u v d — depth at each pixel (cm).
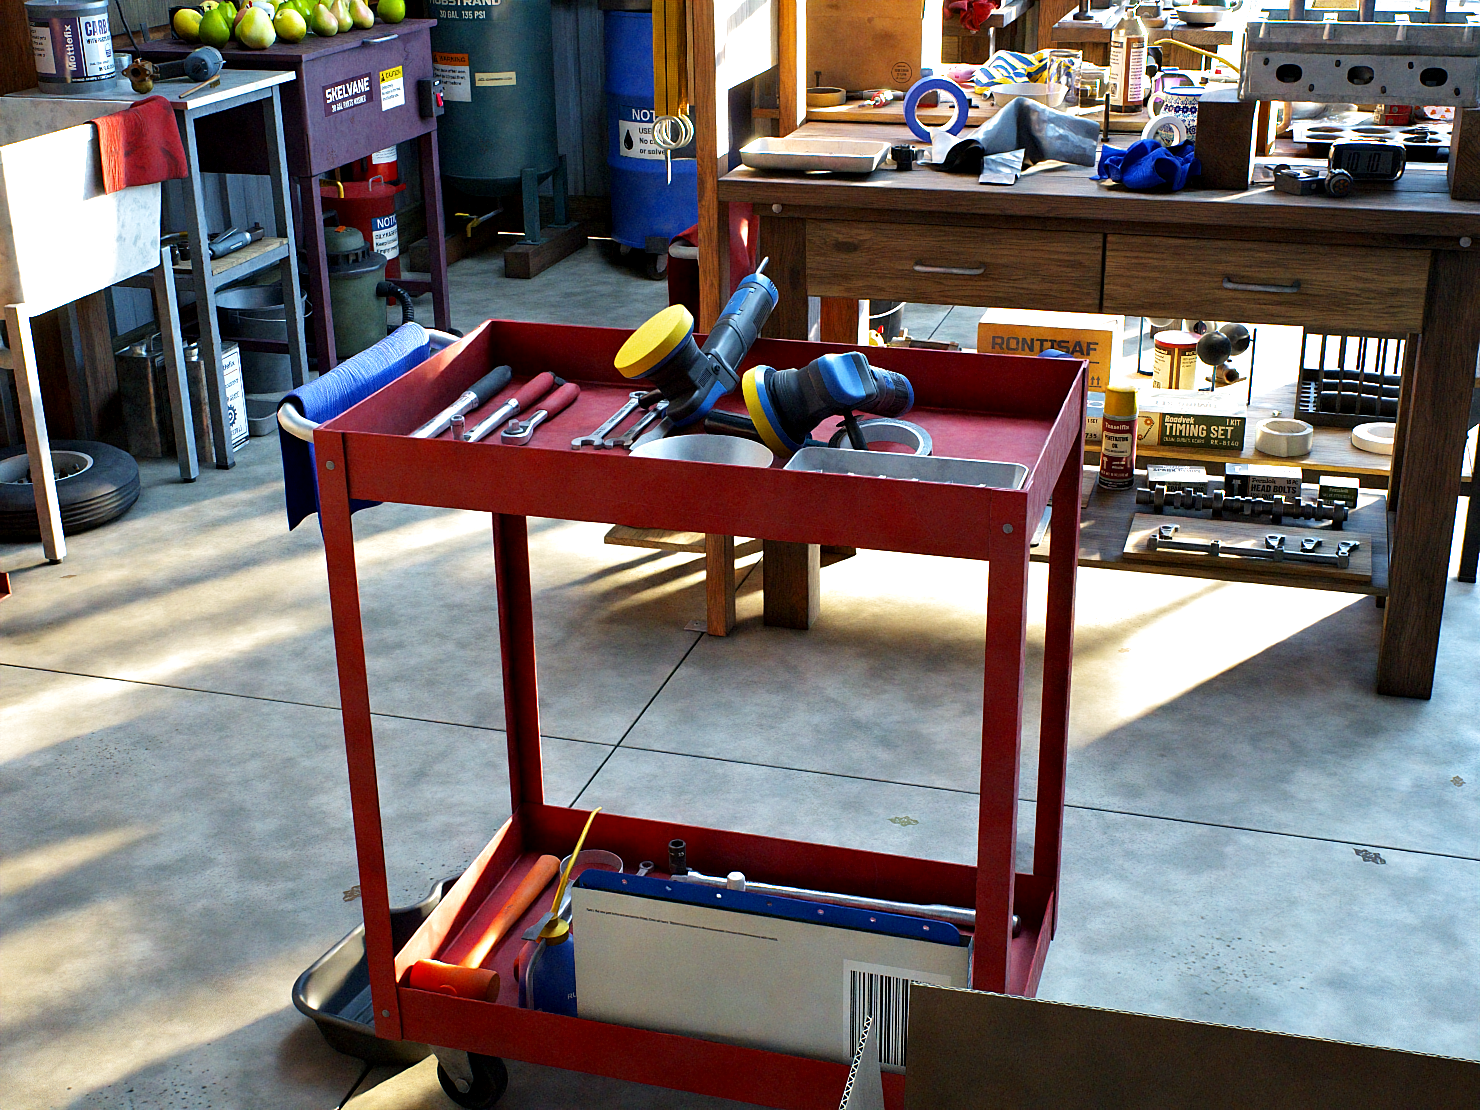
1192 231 306.3
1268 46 299.0
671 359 210.2
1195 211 301.1
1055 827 238.4
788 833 289.0
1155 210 302.9
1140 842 285.1
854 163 318.1
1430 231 291.9
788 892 248.8
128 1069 237.9
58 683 341.3
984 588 375.3
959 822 291.3
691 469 185.2
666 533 356.1
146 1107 231.0
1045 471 189.2
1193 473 367.4
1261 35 297.5
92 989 253.9
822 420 202.4
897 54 392.7
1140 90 363.7
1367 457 378.0
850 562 388.8
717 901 205.3
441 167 621.8
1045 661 230.4
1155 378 412.9
